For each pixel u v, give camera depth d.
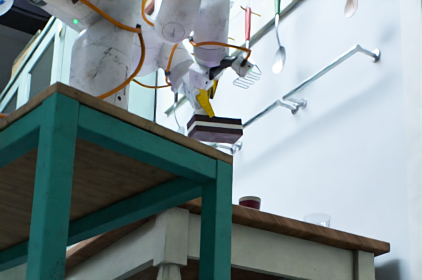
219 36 1.463
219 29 1.450
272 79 2.188
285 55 2.044
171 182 1.155
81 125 0.919
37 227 0.866
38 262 0.847
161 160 1.012
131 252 1.507
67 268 1.822
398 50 1.717
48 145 0.887
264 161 2.155
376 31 1.799
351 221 1.769
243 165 2.257
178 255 1.351
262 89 2.230
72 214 1.336
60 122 0.896
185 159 1.035
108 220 1.273
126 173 1.143
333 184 1.852
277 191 2.070
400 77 1.697
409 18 1.681
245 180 2.233
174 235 1.356
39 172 0.891
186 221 1.376
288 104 2.041
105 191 1.220
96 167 1.124
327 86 1.940
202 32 1.456
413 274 1.544
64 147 0.894
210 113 1.638
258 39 2.299
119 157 1.085
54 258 0.858
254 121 2.119
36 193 0.886
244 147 2.269
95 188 1.208
